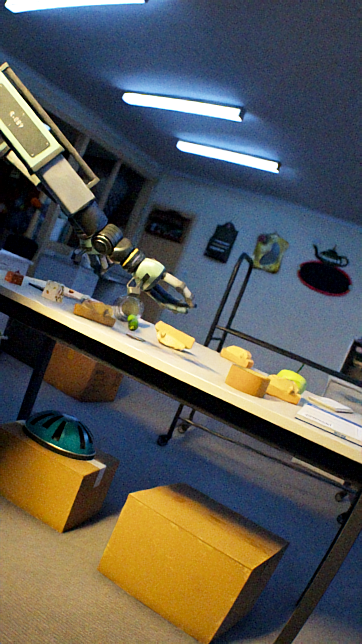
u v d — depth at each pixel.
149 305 7.938
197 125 5.262
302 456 1.129
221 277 7.428
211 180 7.578
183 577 1.389
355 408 3.717
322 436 1.058
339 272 6.623
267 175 6.137
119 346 1.307
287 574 1.956
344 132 3.837
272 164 5.399
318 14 2.335
